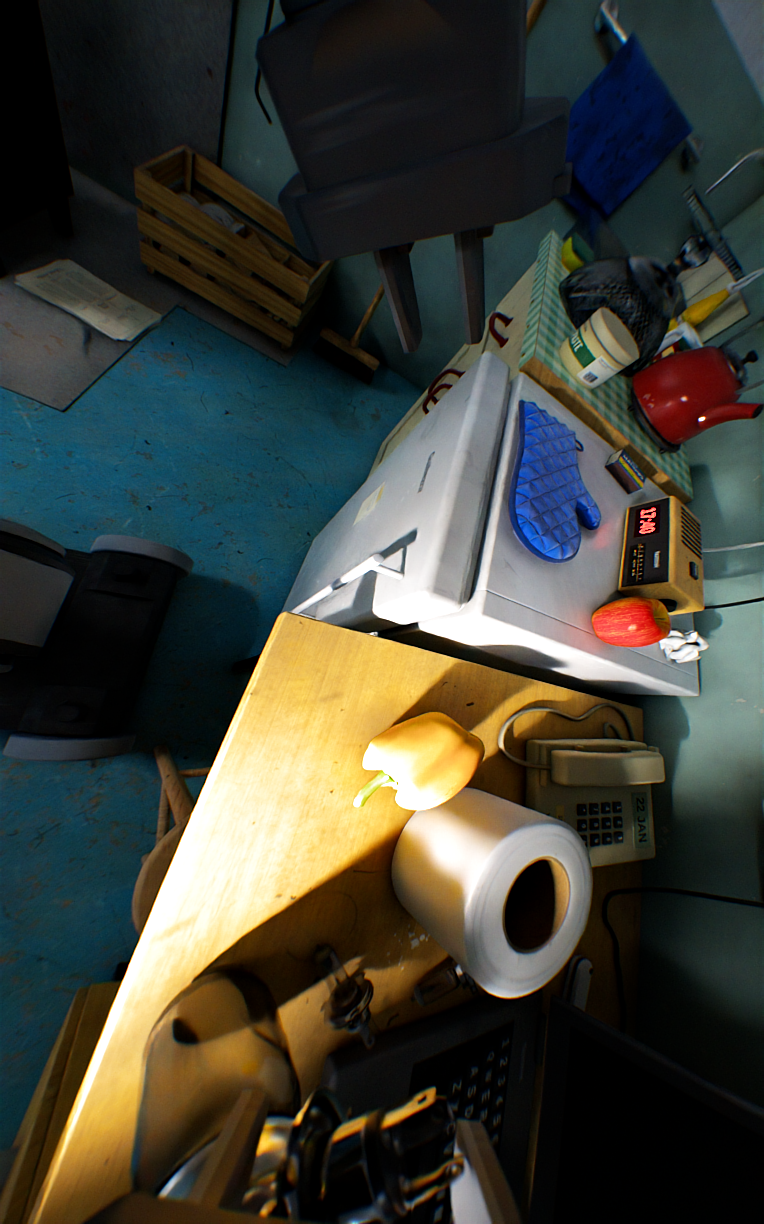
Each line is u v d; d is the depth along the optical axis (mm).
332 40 93
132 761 794
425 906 266
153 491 952
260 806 274
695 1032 387
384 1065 250
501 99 102
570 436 454
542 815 300
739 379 537
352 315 1368
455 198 127
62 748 600
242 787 271
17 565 315
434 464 428
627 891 401
